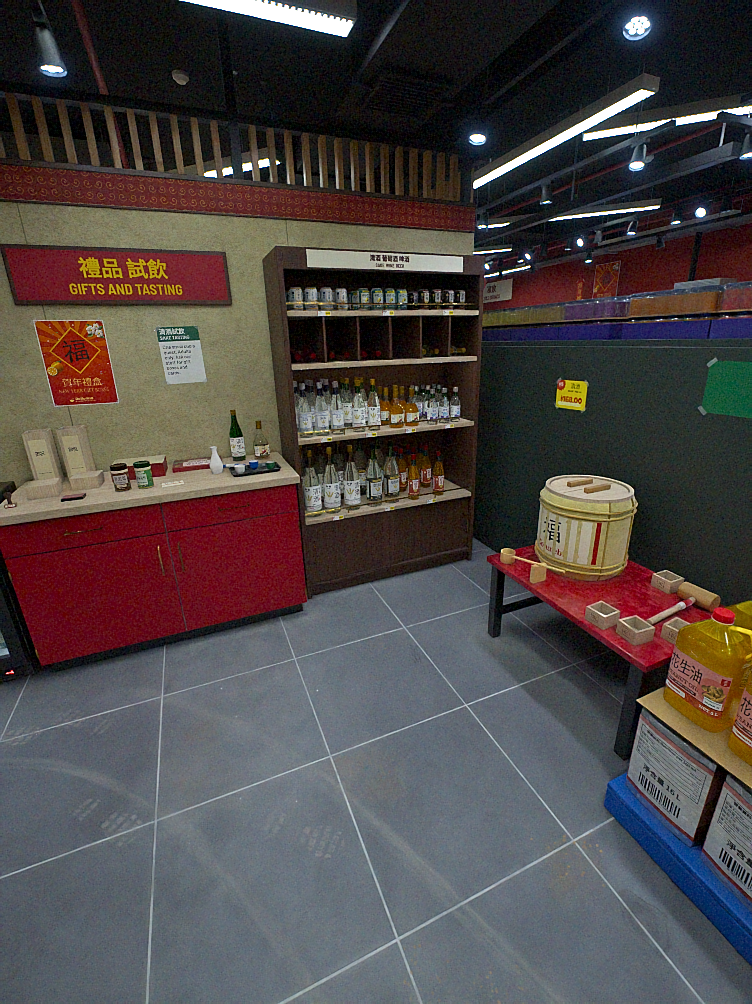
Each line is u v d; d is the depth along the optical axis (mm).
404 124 2437
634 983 1082
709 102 2500
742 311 1745
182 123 3646
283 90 3214
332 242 2585
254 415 2704
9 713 1953
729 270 5699
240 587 2381
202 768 1678
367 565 2875
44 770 1683
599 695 1966
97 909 1257
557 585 1976
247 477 2292
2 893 1298
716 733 1217
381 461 2993
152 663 2244
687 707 1262
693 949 1139
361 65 1942
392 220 2678
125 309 2294
